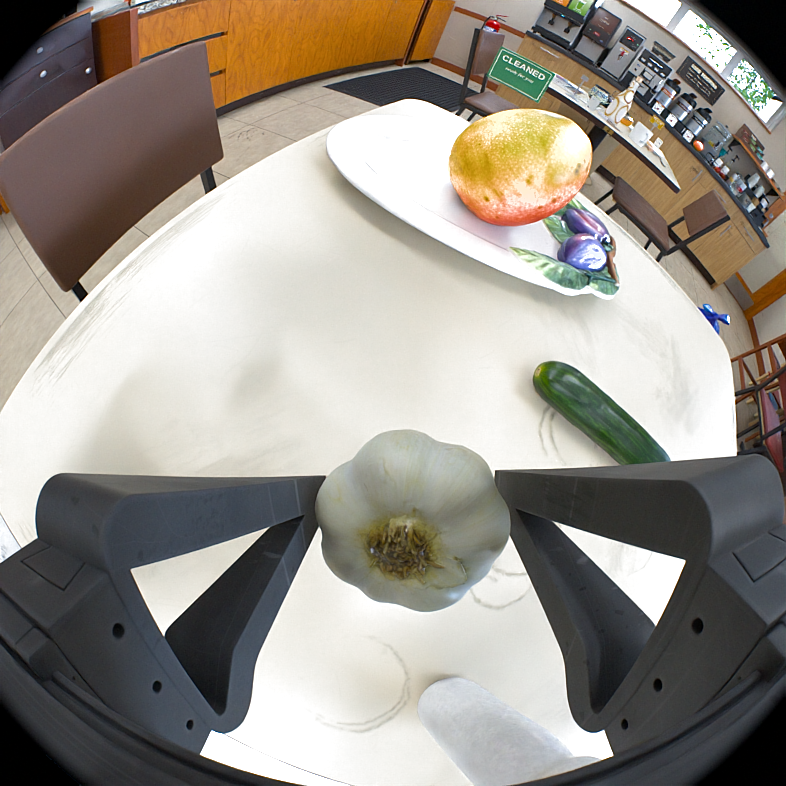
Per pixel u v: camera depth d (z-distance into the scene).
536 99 0.317
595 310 0.333
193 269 0.235
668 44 1.075
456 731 0.111
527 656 0.189
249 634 0.053
